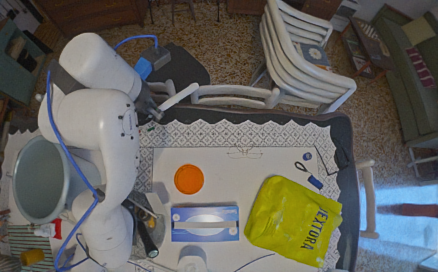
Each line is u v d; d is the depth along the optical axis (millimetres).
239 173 697
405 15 1339
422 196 1401
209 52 1763
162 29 1854
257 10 1689
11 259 532
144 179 692
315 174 695
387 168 1491
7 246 596
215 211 600
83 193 256
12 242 602
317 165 703
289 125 740
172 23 1866
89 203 223
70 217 651
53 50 1856
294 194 611
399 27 1485
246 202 673
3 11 1107
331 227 593
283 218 596
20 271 561
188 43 1794
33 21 1624
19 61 1442
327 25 859
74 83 172
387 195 1425
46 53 1830
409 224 1335
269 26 730
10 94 1334
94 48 172
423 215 1080
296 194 612
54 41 1851
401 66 1414
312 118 748
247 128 736
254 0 1558
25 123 753
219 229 586
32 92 1703
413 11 1264
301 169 694
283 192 608
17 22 1369
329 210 625
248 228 613
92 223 227
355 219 647
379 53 1323
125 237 290
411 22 1314
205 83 1136
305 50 1018
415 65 1294
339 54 1812
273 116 750
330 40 1864
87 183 184
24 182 460
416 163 1499
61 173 649
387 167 1494
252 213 617
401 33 1452
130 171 212
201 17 1898
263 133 733
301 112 1618
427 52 1289
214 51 1767
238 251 632
